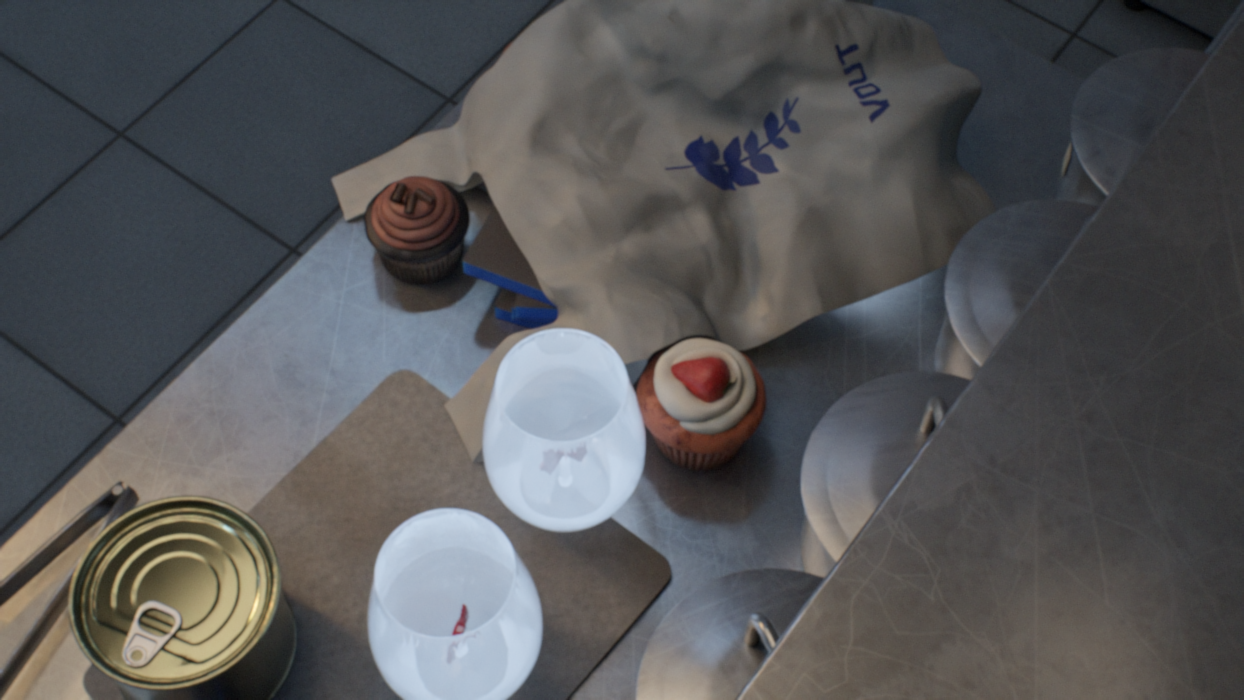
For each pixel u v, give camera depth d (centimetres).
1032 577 38.8
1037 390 41.4
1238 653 37.9
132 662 85.4
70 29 225.4
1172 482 40.1
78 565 87.7
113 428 194.2
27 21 226.0
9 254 206.5
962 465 40.3
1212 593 38.7
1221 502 39.9
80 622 86.3
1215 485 40.1
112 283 204.5
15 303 202.8
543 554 97.3
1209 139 45.5
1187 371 41.7
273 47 224.3
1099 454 40.5
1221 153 45.3
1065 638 38.0
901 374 94.1
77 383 197.2
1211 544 39.3
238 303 203.3
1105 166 101.8
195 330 201.3
